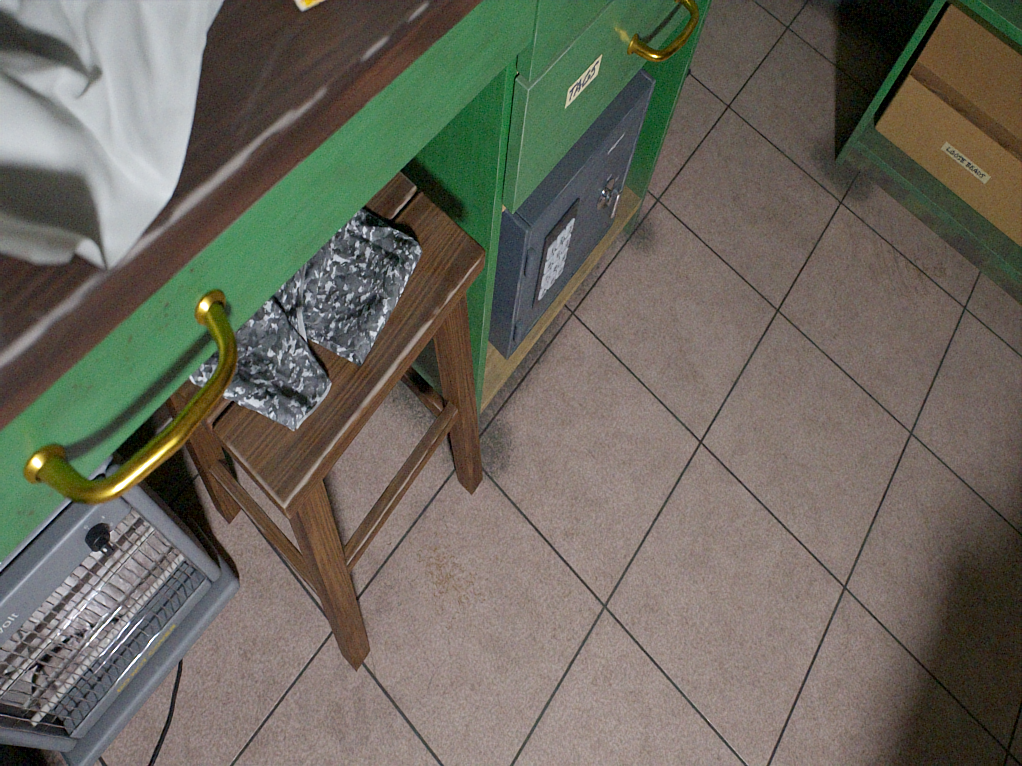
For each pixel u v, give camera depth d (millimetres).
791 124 1619
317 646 1051
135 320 348
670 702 1082
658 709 1076
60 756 956
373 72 367
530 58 576
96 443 371
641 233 1438
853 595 1187
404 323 641
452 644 1076
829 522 1235
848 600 1183
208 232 326
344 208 454
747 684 1107
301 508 630
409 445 1194
